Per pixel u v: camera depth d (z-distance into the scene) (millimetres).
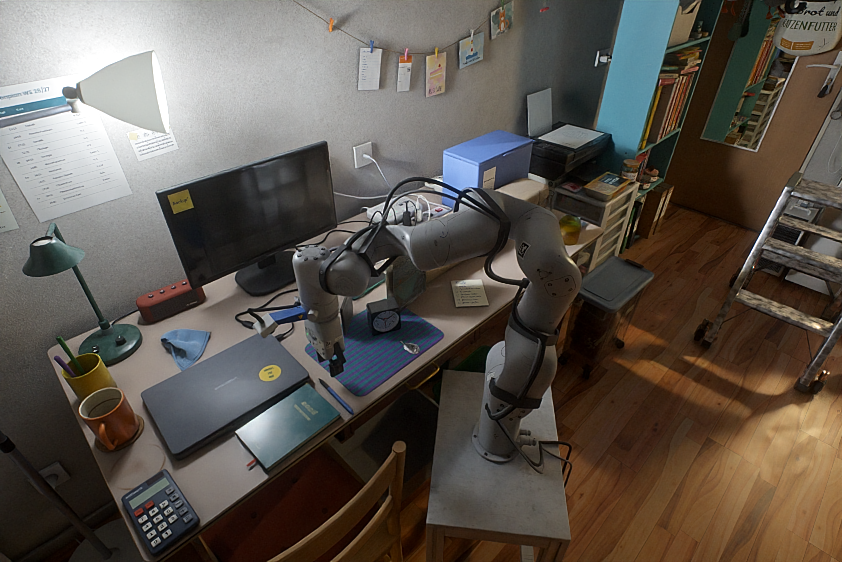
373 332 1211
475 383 1299
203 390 1045
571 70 2460
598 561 1460
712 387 2030
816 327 1915
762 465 1726
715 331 2142
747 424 1874
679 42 2130
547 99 2358
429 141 1916
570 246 1581
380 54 1548
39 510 1390
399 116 1741
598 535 1524
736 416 1905
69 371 967
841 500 1615
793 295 2556
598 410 1932
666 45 2006
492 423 1046
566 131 2367
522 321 836
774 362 2149
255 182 1246
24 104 974
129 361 1149
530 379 829
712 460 1744
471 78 1932
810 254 1927
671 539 1513
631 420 1891
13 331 1141
